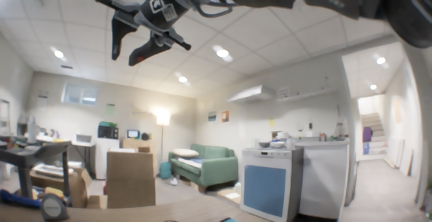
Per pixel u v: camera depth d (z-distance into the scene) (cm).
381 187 113.8
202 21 136.1
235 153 294.2
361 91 294.8
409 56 61.9
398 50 95.0
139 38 156.5
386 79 191.1
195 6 16.2
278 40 159.3
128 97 323.5
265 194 127.1
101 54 177.7
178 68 245.6
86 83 259.9
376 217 63.7
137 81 298.5
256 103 268.6
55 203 16.5
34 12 54.4
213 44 177.8
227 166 259.3
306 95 178.4
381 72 171.5
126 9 14.6
